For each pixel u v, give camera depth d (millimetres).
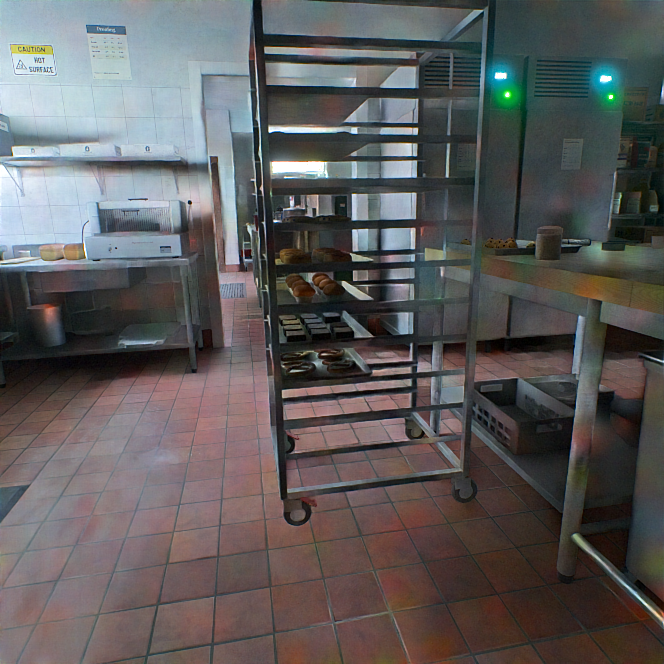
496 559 1433
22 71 3173
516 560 1427
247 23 3349
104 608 1289
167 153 3213
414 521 1620
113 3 3176
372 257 3936
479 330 3371
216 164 8677
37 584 1381
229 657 1137
